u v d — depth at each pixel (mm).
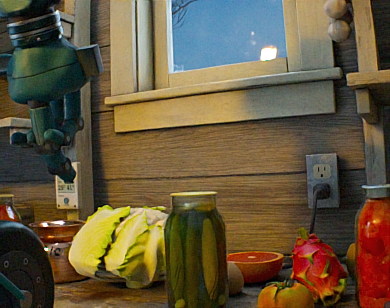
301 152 940
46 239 812
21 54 455
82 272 735
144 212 756
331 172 871
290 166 950
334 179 868
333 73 885
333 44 917
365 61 796
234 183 1004
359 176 885
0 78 1360
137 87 1125
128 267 675
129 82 1114
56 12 464
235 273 684
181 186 1062
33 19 441
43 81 451
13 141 483
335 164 868
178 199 1065
